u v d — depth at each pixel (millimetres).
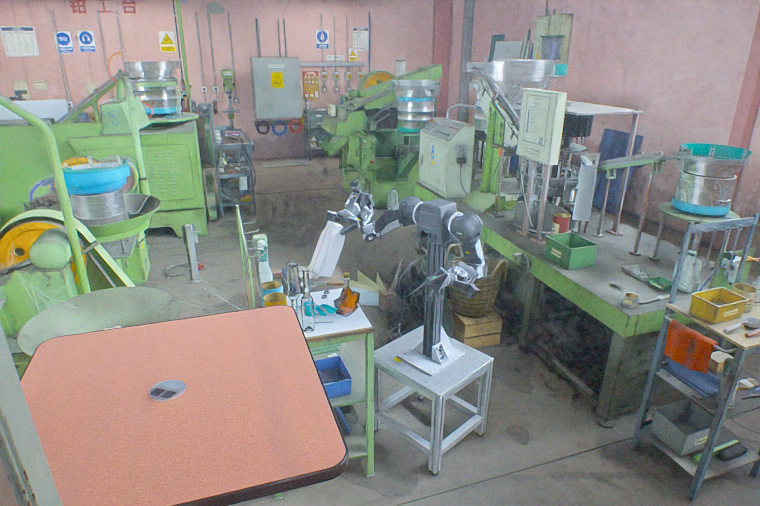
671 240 5307
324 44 8707
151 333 1503
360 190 2004
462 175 4136
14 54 7321
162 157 4947
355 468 2365
